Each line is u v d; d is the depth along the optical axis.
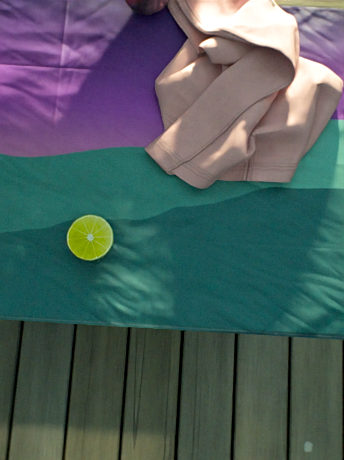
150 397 1.376
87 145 0.606
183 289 0.575
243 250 0.584
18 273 0.578
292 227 0.589
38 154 0.604
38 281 0.576
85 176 0.599
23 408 1.368
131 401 1.374
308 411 1.371
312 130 0.598
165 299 0.573
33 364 1.389
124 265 0.580
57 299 0.572
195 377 1.385
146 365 1.391
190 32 0.624
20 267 0.579
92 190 0.596
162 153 0.591
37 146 0.606
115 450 1.350
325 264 0.581
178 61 0.613
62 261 0.580
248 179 0.591
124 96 0.618
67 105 0.616
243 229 0.588
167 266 0.580
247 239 0.586
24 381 1.381
